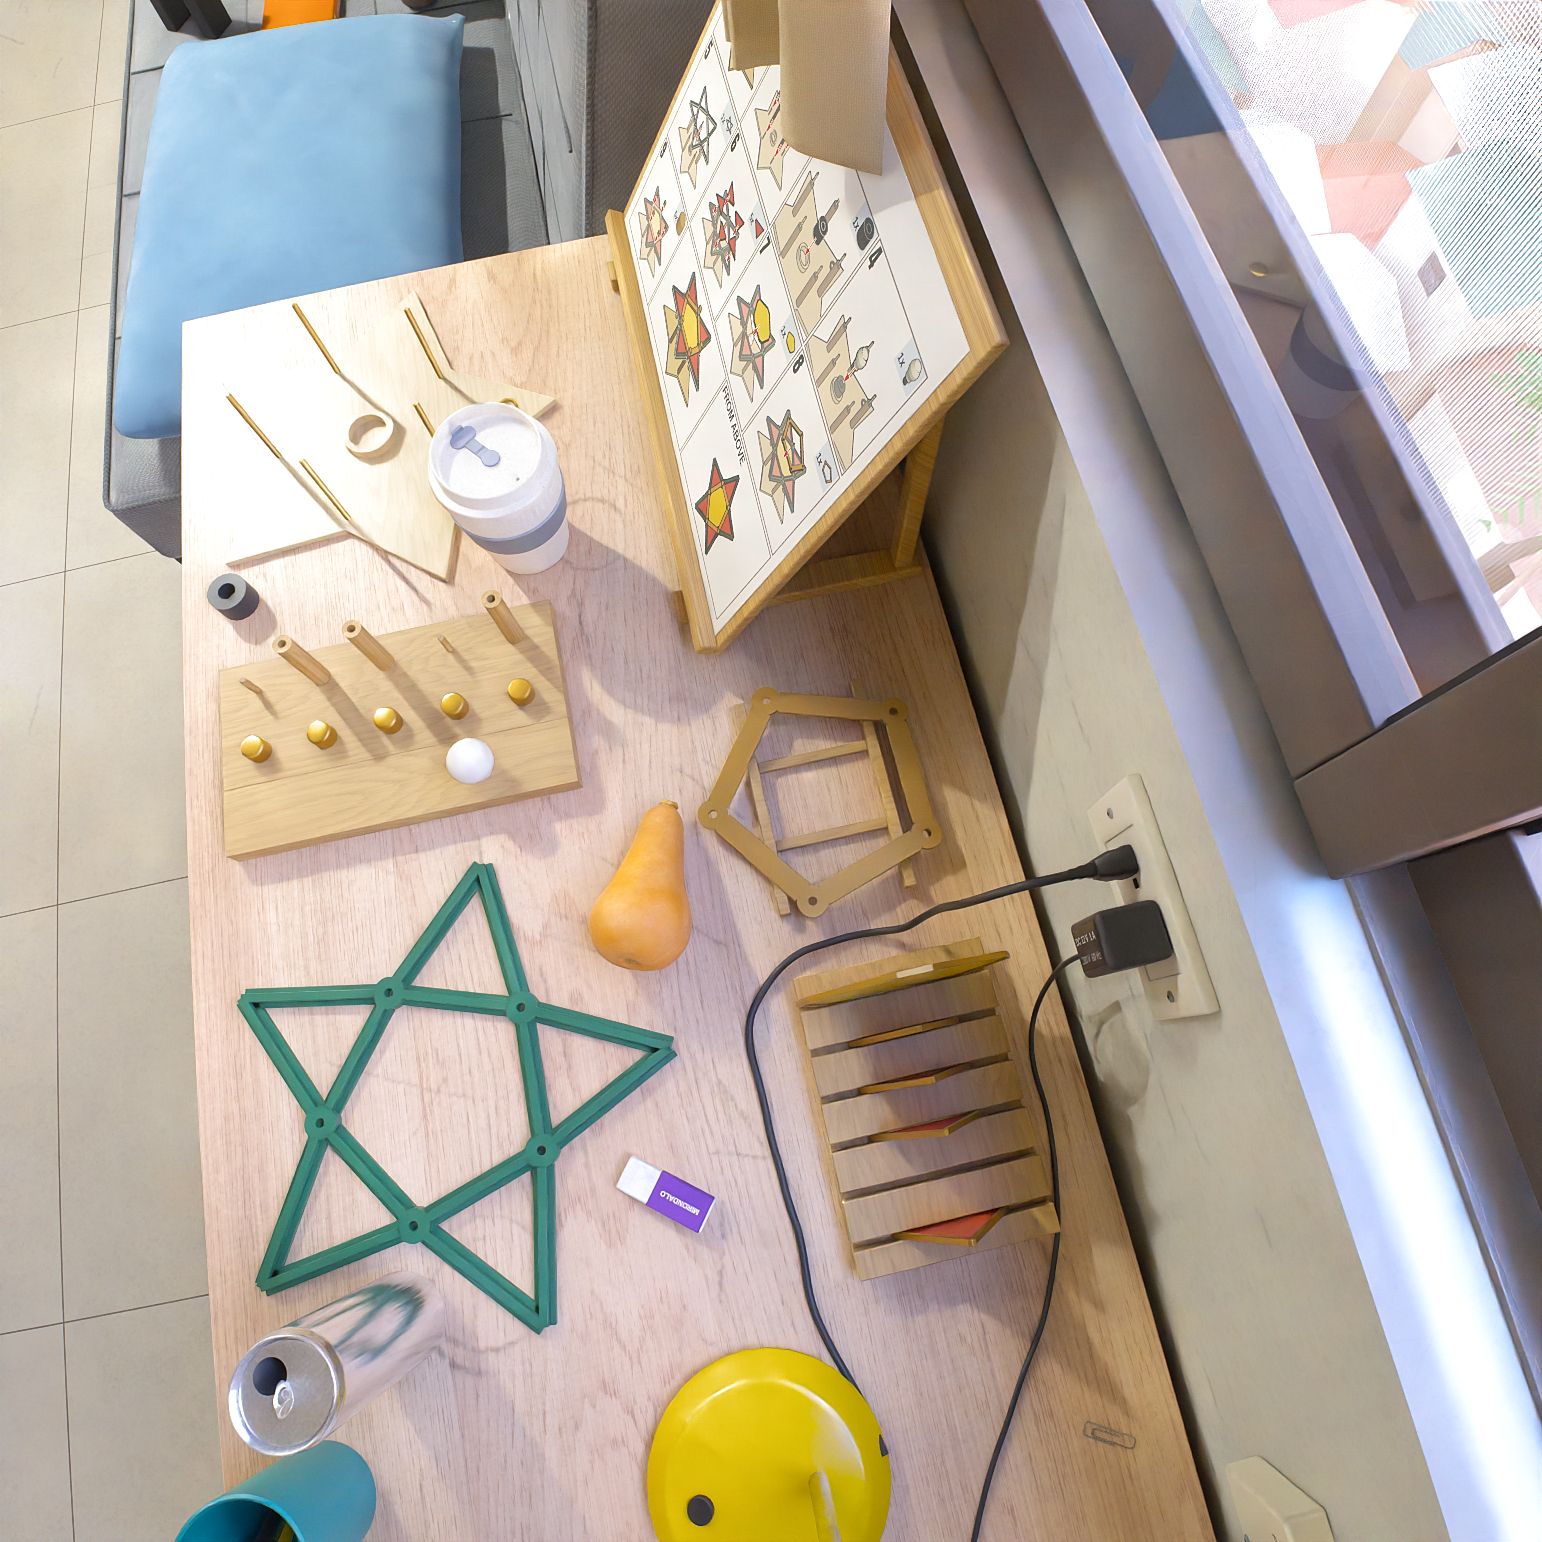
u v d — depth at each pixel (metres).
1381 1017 0.338
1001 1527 0.552
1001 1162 0.602
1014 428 0.541
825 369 0.571
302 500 0.773
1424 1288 0.311
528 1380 0.581
